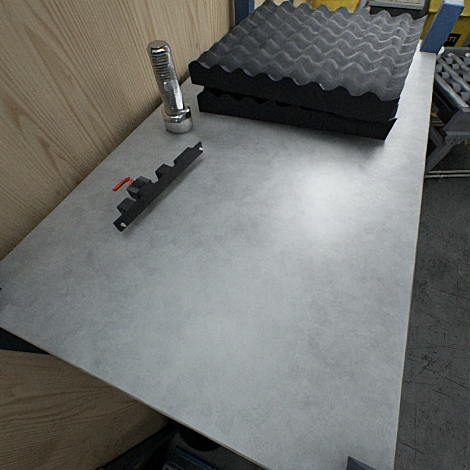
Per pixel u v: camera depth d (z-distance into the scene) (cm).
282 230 30.1
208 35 54.7
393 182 33.3
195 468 127.3
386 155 36.0
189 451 147.2
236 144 38.7
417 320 179.4
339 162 35.7
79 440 63.8
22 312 26.3
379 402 20.9
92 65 33.7
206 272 27.7
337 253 28.2
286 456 19.3
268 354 23.2
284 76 36.3
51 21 27.8
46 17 27.3
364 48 38.1
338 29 43.3
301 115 38.6
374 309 24.8
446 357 166.4
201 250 29.2
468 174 243.2
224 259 28.5
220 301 26.0
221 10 55.8
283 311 25.1
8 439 42.7
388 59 35.5
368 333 23.7
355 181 33.7
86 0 30.3
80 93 33.5
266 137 39.2
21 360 39.6
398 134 38.3
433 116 299.3
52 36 28.4
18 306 26.7
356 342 23.3
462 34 258.7
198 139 39.7
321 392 21.4
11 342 36.8
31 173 31.4
